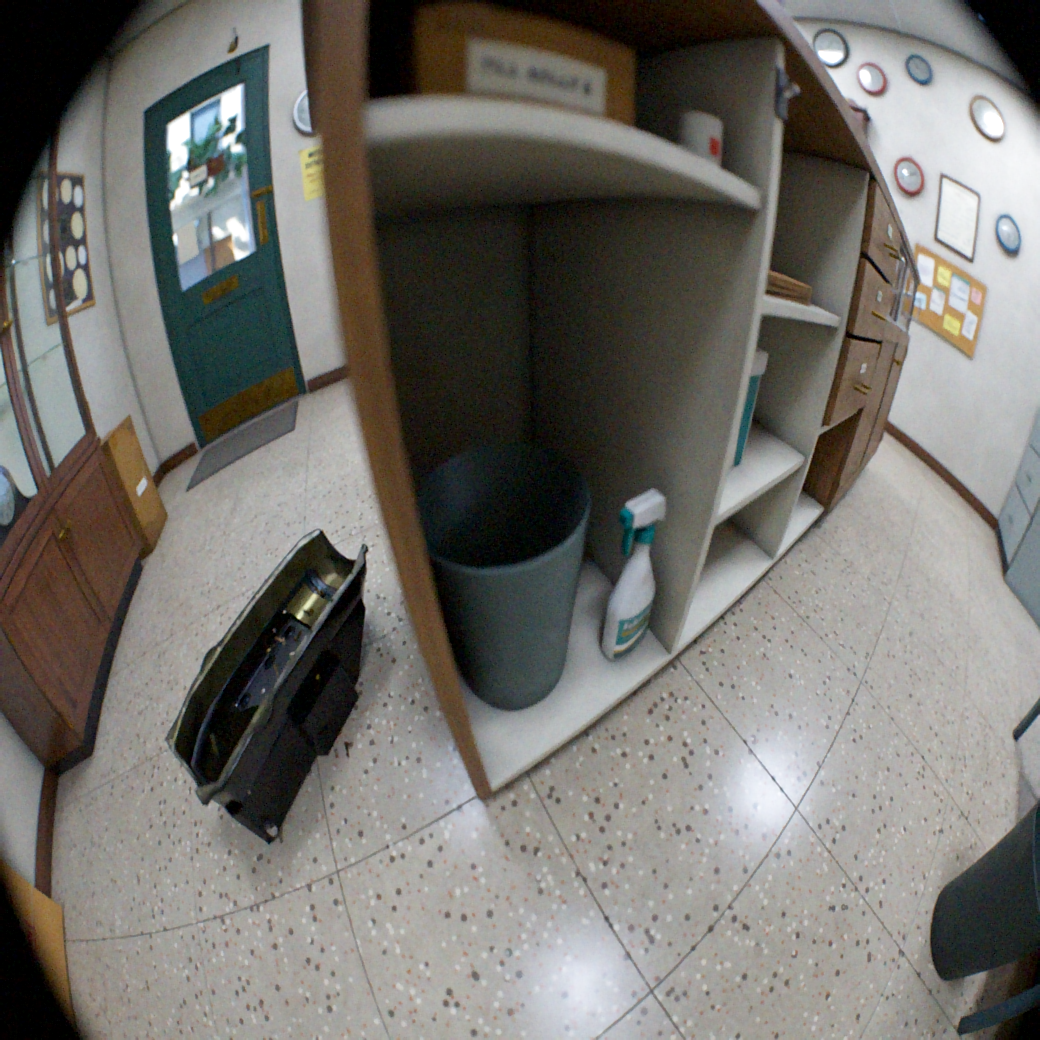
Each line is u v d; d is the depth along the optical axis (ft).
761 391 2.388
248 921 1.174
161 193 2.335
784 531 2.568
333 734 2.034
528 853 1.726
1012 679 1.840
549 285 2.119
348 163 0.360
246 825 1.357
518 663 1.642
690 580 1.836
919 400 5.250
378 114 0.354
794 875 1.494
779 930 1.311
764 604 2.870
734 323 1.166
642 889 1.584
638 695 2.366
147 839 1.164
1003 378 2.935
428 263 1.887
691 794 1.911
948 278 3.459
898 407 5.839
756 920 1.380
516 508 2.050
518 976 1.302
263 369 5.831
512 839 1.773
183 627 2.501
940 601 2.787
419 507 1.593
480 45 0.434
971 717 1.782
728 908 1.456
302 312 5.771
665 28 0.648
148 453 4.307
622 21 0.656
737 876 1.562
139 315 3.163
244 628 1.849
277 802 1.590
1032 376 2.134
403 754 2.057
